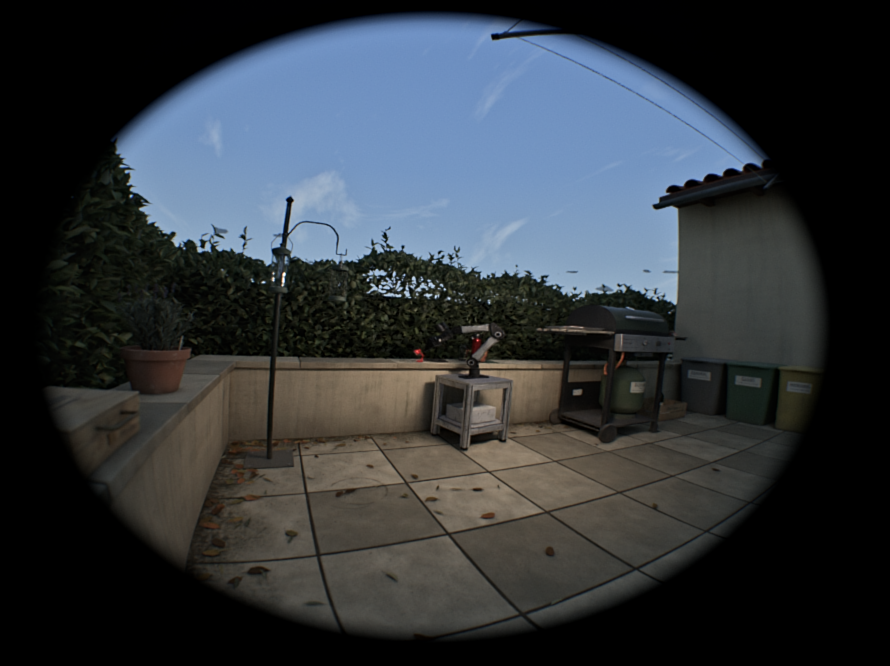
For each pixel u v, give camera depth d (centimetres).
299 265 234.4
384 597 72.6
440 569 85.7
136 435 56.1
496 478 150.6
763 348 281.0
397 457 170.4
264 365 177.6
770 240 275.7
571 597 72.7
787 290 262.6
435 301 271.9
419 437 203.9
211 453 127.4
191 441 96.9
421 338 262.8
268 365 178.4
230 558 80.6
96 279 100.0
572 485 144.1
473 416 194.3
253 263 225.6
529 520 114.3
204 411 115.6
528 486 142.8
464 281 280.9
